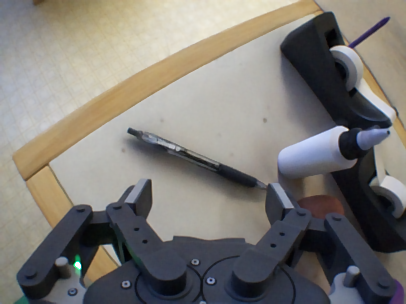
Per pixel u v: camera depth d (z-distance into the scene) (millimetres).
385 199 226
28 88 913
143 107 218
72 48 1017
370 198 226
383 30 399
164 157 214
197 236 205
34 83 927
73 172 187
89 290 63
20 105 887
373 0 427
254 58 269
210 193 218
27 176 174
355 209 251
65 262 72
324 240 109
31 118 893
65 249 79
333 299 69
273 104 261
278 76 273
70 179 185
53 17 1020
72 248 85
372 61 349
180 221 204
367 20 385
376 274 69
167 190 207
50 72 961
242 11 1373
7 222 764
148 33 1152
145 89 224
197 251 88
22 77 913
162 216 201
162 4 1221
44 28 993
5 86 877
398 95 353
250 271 67
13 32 935
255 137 244
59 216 176
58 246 79
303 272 224
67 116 196
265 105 257
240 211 222
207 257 85
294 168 219
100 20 1093
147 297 64
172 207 205
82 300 64
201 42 255
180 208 207
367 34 267
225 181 224
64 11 1045
